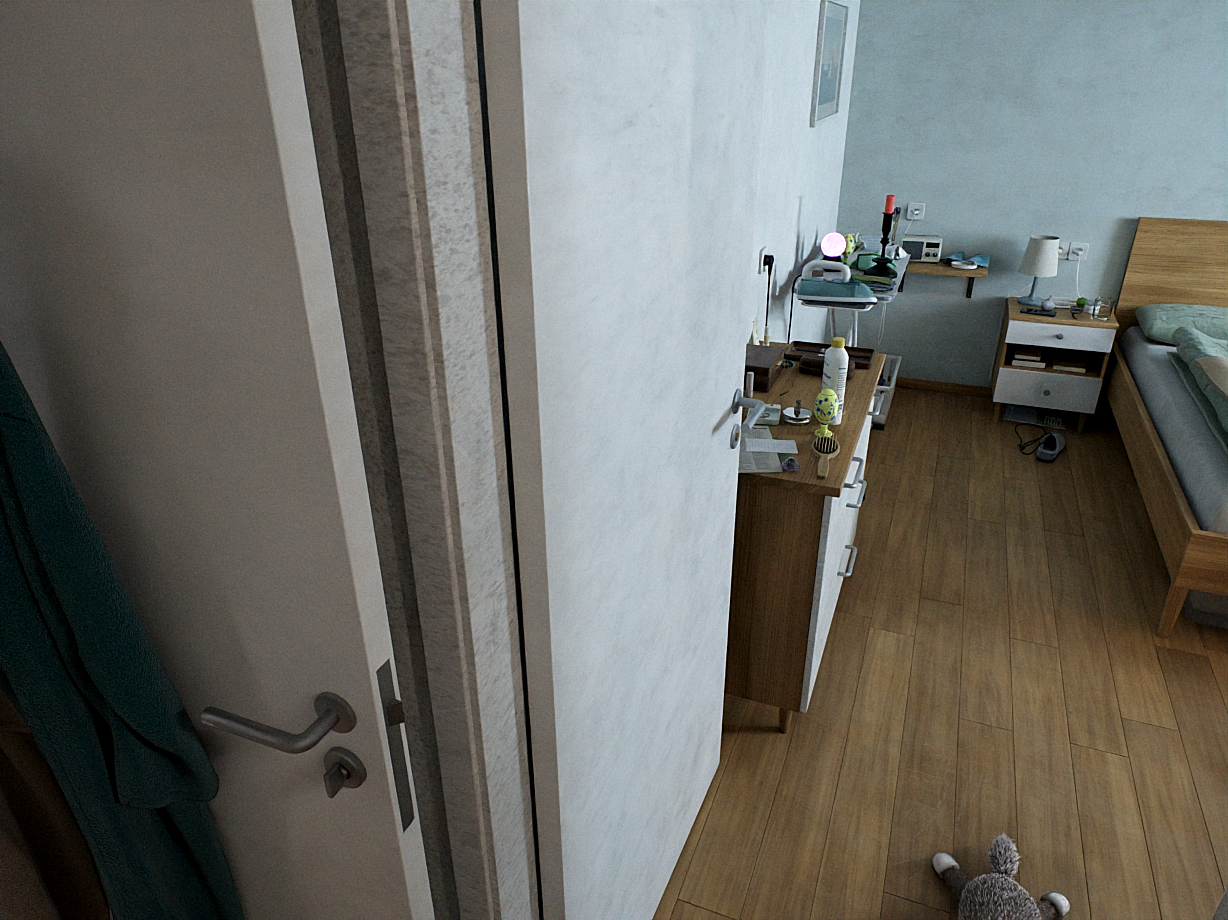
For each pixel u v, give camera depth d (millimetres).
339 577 794
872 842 1958
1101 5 3625
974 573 2965
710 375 1473
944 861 1865
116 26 630
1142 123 3740
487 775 1023
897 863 1907
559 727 1104
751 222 1548
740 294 1564
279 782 990
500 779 1061
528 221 809
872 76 4069
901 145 4144
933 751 2212
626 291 1058
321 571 801
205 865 1073
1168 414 3092
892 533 3218
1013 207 4069
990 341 4362
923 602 2812
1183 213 3819
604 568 1156
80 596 832
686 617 1608
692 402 1402
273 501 786
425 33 683
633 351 1116
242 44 594
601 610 1174
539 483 936
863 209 4334
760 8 1371
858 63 4069
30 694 894
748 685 2204
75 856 1255
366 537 796
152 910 1032
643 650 1389
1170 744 2226
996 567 2999
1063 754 2198
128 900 1026
